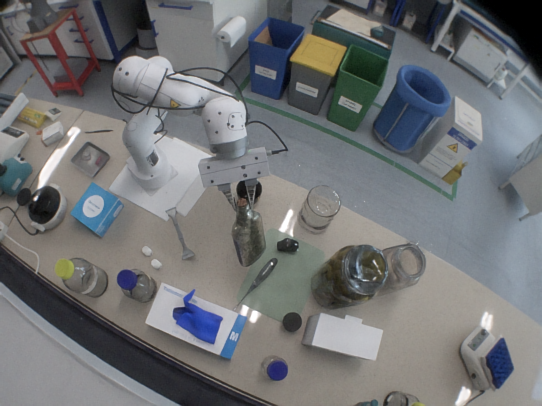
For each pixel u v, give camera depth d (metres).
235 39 1.694
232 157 0.590
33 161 1.079
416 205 2.009
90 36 1.962
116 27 2.016
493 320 0.920
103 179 1.048
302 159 2.080
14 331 0.284
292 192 1.034
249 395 0.876
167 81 0.513
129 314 0.932
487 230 1.974
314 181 2.038
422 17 2.645
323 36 1.866
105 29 1.889
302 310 0.935
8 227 1.006
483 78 2.378
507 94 2.474
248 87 2.251
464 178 2.086
